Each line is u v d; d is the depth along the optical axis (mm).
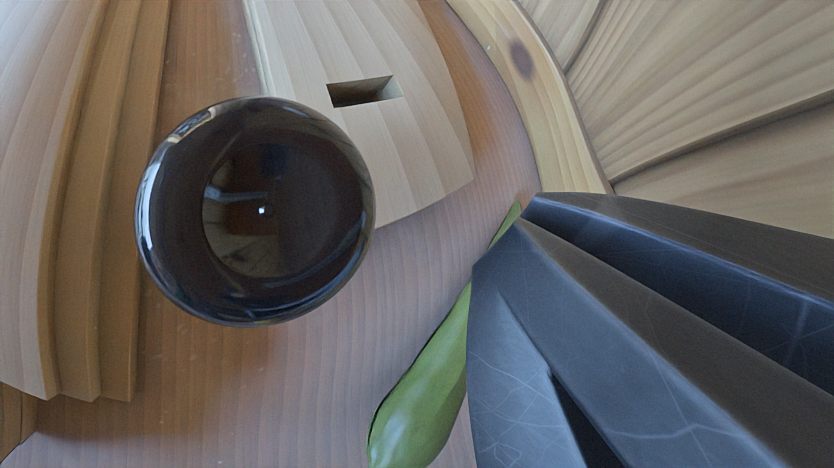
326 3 193
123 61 160
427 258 67
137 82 165
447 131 102
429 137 103
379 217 80
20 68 135
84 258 76
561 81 60
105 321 61
